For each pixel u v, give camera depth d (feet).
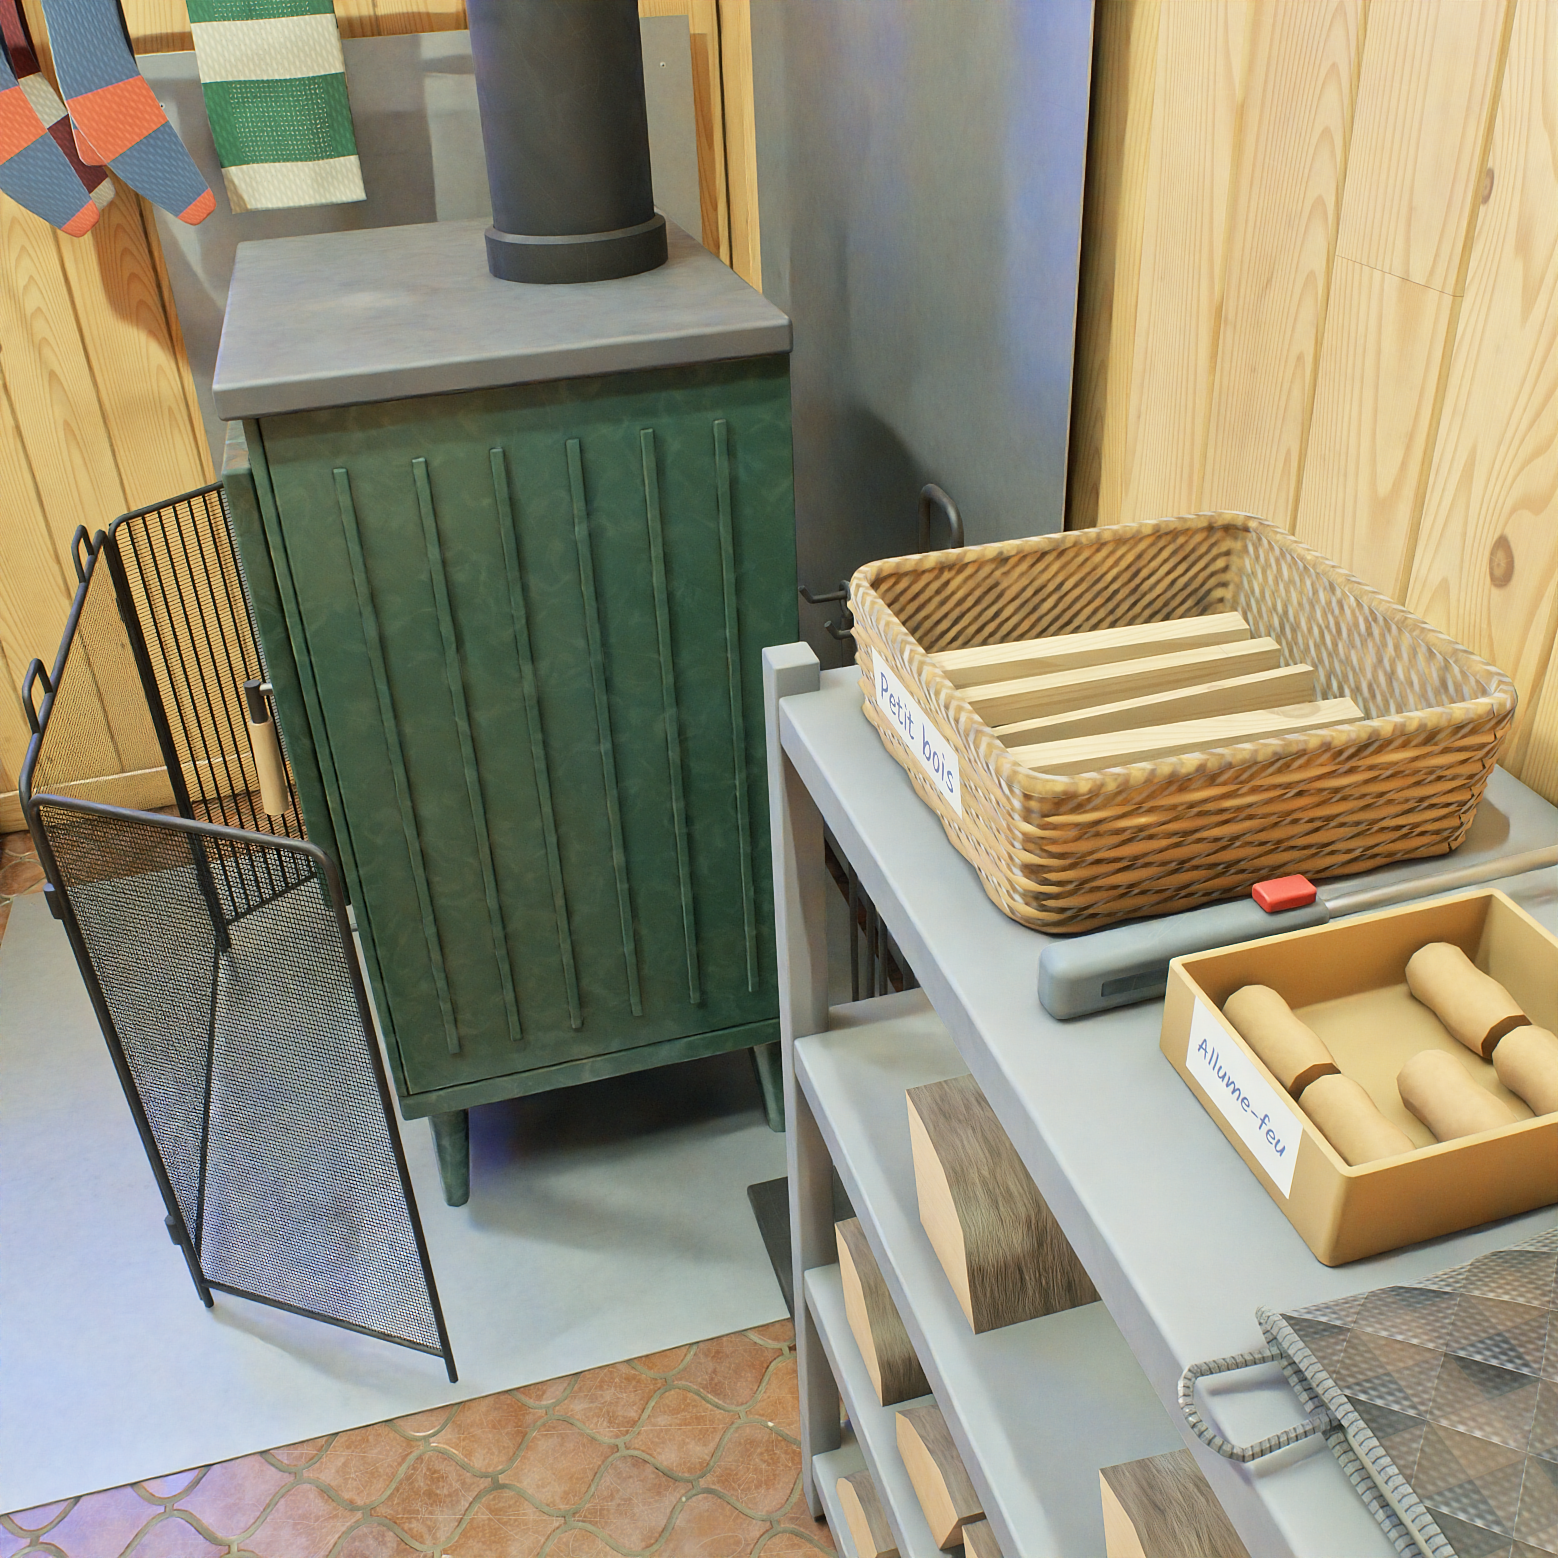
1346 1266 1.645
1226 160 3.025
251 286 4.549
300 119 5.848
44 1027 6.258
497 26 4.088
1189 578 2.848
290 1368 4.753
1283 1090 1.678
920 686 2.350
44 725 4.230
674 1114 5.675
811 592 6.382
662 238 4.521
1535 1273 1.537
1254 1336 1.573
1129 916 2.187
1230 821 2.130
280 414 3.709
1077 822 2.041
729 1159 5.464
